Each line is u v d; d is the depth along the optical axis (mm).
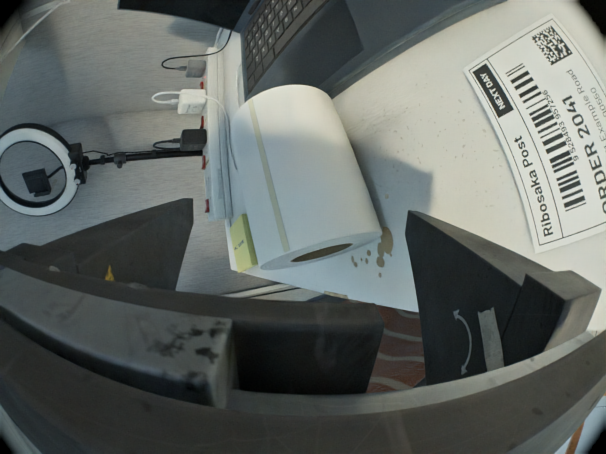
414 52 130
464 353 62
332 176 144
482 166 112
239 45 376
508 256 62
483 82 98
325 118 158
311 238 135
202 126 467
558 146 71
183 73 687
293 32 209
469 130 114
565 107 62
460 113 116
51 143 432
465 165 120
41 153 627
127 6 224
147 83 677
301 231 137
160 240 83
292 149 146
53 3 170
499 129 98
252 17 288
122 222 72
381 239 181
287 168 144
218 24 303
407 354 280
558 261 79
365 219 145
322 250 192
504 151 99
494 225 110
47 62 339
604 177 51
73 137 705
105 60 478
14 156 546
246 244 388
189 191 950
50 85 437
